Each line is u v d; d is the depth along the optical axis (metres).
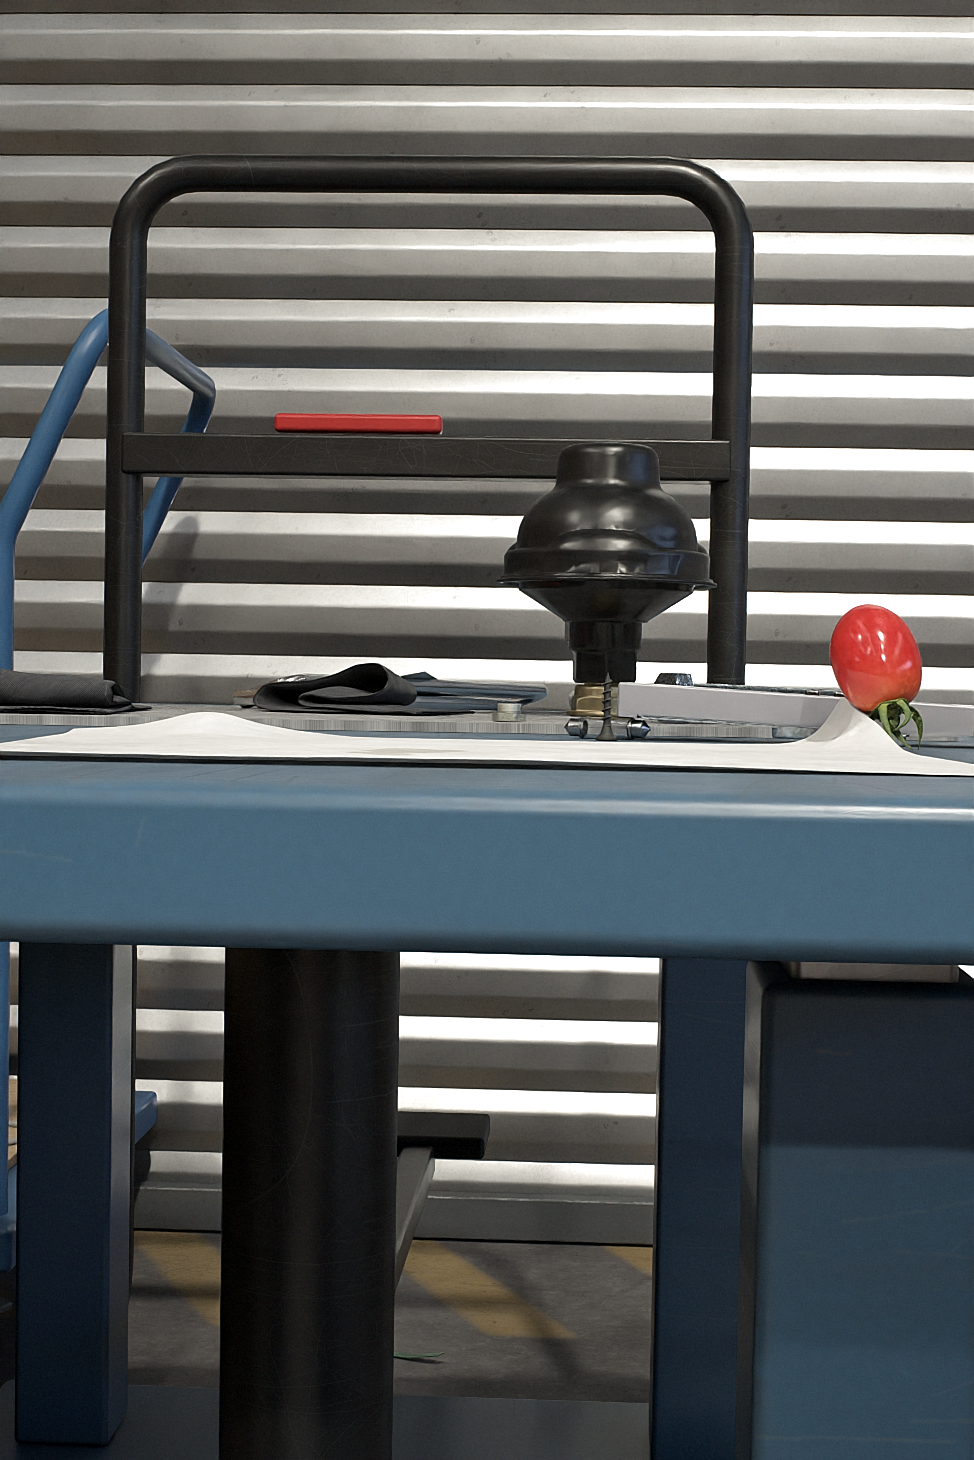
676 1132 1.249
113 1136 1.274
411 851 0.417
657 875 0.415
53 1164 1.267
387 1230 0.913
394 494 2.389
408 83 2.395
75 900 0.421
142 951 2.407
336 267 2.397
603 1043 2.381
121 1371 1.308
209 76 2.404
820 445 2.371
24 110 2.409
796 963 0.532
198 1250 2.311
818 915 0.414
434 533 2.387
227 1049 0.907
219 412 2.394
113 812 0.420
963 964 0.417
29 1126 1.267
